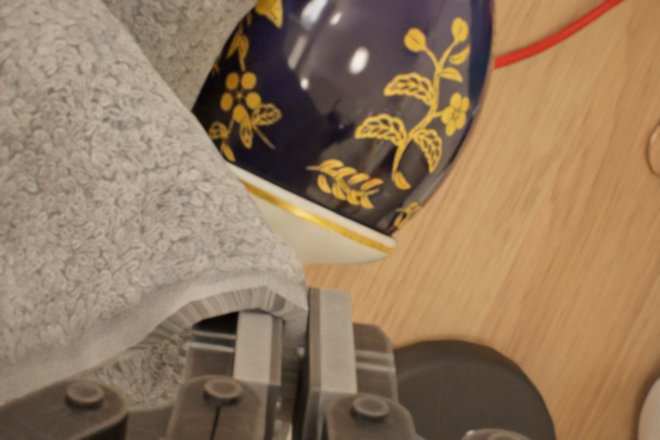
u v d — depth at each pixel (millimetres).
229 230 228
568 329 460
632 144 454
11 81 242
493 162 421
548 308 452
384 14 307
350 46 306
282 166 311
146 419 195
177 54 297
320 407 204
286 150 310
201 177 234
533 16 415
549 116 429
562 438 473
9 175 245
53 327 242
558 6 419
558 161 436
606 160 449
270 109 309
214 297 219
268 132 310
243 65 313
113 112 238
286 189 313
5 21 245
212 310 221
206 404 192
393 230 331
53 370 243
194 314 222
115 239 234
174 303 224
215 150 242
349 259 326
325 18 307
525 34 415
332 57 306
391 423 194
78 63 240
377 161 312
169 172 235
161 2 291
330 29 306
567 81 430
